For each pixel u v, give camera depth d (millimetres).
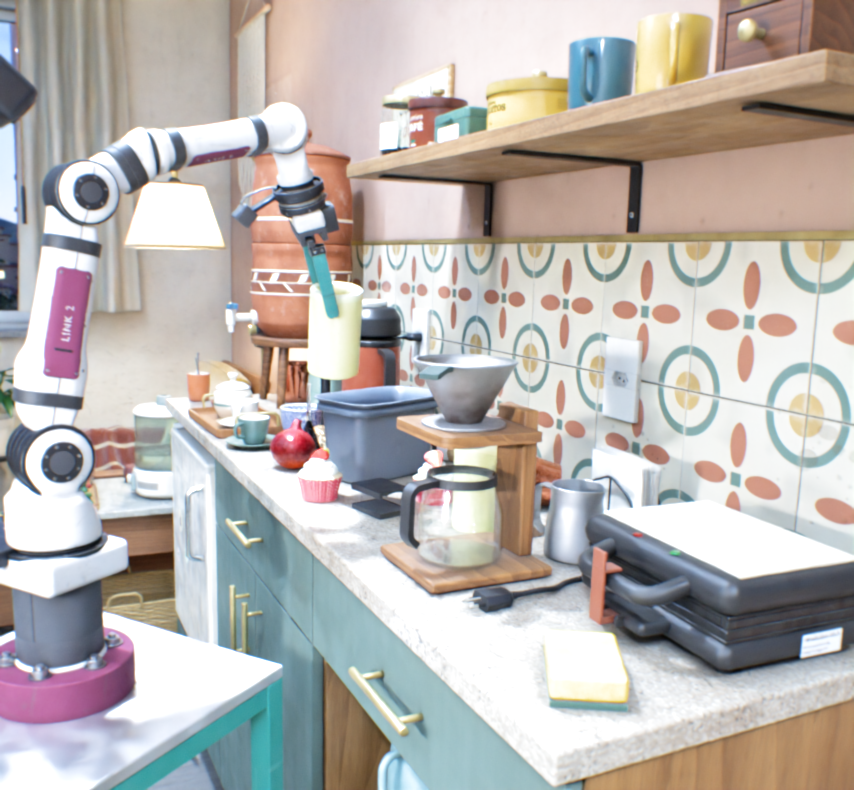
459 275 1750
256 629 1544
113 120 3188
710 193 1132
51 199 953
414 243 1930
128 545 2309
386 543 1137
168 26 3294
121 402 3442
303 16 2577
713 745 739
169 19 3291
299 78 2637
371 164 1515
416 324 1922
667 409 1214
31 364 948
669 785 723
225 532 1734
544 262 1472
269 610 1456
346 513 1267
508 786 754
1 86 931
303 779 1325
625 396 1281
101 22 3051
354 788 1308
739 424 1093
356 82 2222
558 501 1078
